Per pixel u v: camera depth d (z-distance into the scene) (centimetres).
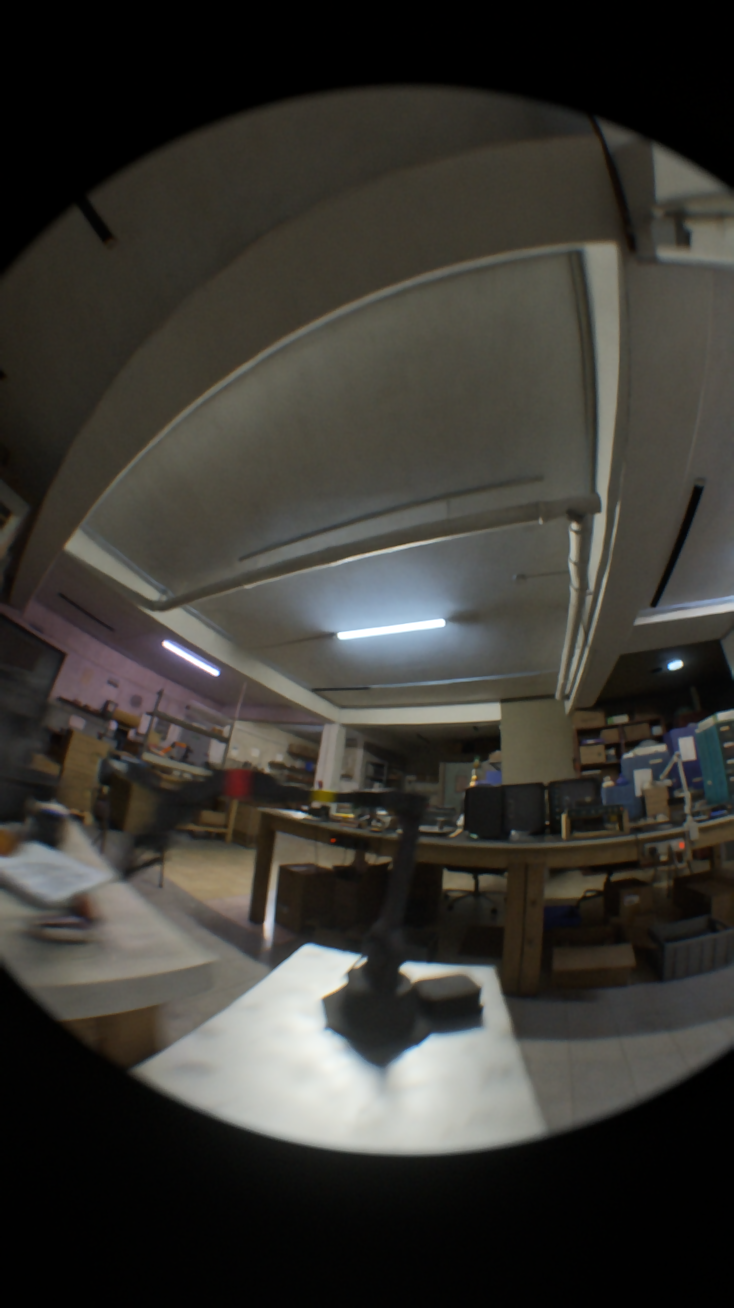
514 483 166.2
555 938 116.0
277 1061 15.0
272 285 62.7
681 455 98.5
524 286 81.8
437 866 264.1
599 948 87.6
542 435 141.2
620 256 46.1
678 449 96.7
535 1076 33.2
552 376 113.9
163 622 282.8
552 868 330.3
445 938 155.6
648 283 49.6
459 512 192.3
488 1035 23.6
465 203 41.8
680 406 81.4
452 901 216.3
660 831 103.5
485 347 107.6
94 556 210.9
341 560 192.5
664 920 124.1
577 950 91.0
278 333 77.4
